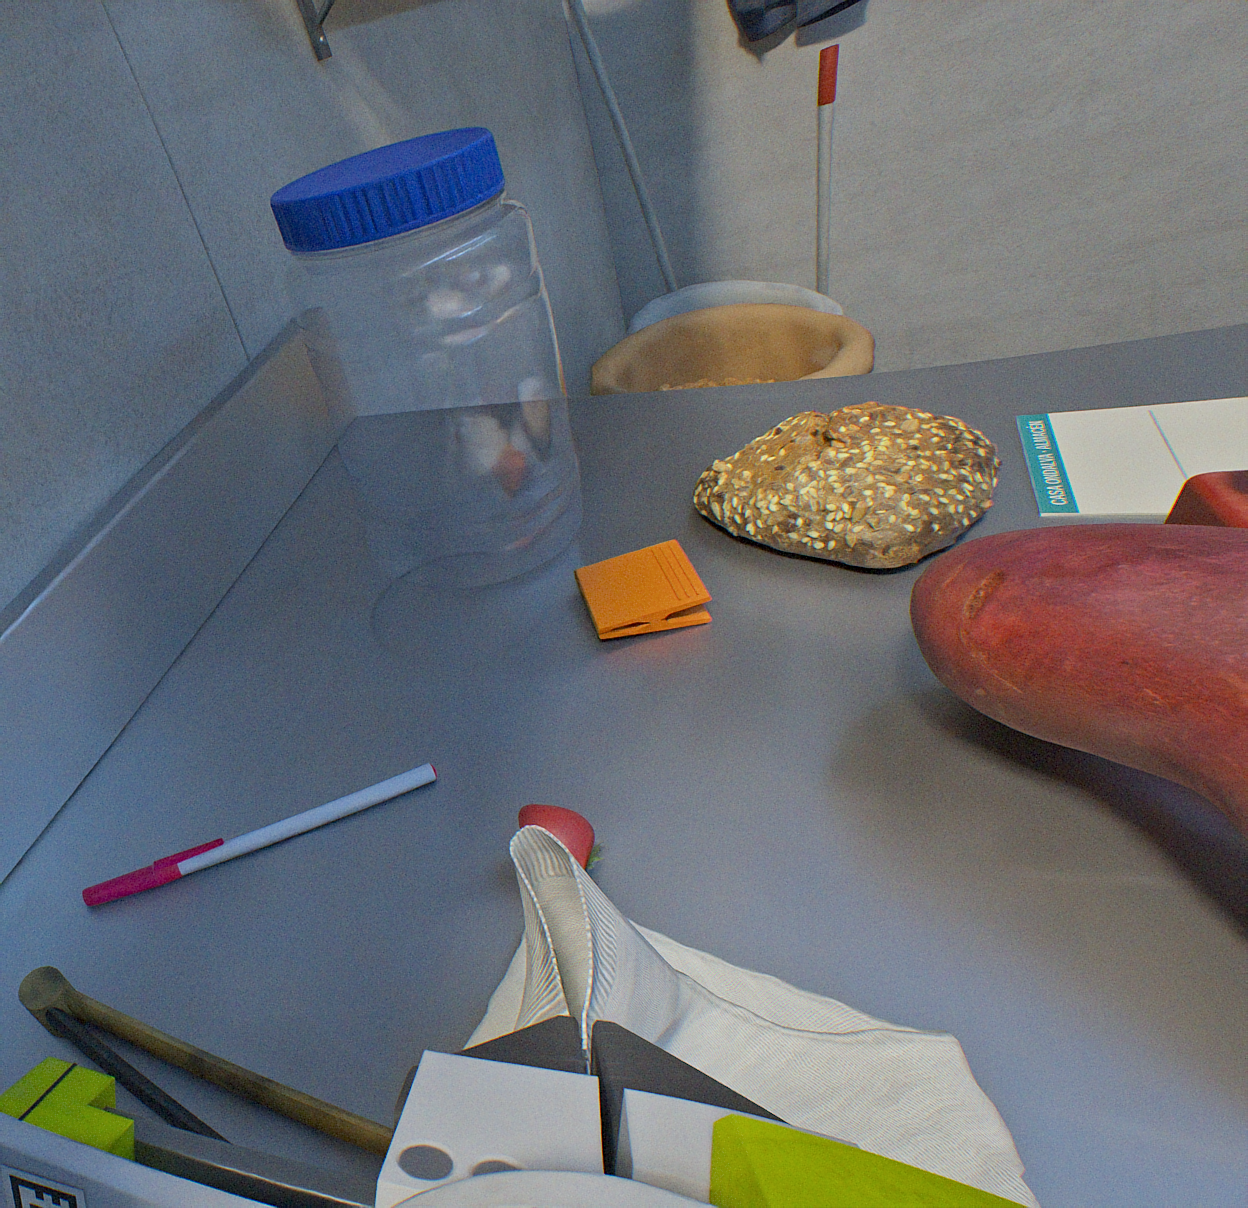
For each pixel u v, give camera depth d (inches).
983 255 54.34
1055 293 53.60
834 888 7.76
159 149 18.19
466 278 34.54
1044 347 55.53
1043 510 10.38
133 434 17.62
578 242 56.79
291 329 21.52
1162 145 47.85
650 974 6.44
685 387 41.57
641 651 12.03
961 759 8.21
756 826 8.78
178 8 18.76
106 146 16.85
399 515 18.49
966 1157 5.56
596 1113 3.11
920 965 6.88
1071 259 52.27
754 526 12.20
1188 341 12.04
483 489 17.88
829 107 51.84
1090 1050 6.07
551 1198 2.29
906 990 6.77
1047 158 50.17
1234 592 5.90
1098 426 11.24
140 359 17.76
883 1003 6.77
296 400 21.04
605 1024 5.19
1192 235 49.34
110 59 16.90
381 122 27.97
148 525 16.67
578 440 17.80
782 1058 6.58
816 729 9.38
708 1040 6.93
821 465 11.37
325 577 17.72
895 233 56.35
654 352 41.78
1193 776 6.09
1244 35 44.59
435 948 9.67
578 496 16.10
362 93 26.82
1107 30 46.38
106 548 15.77
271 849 12.26
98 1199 3.20
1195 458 10.16
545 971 6.06
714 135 59.66
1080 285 52.79
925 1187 2.25
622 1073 4.13
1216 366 11.40
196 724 15.50
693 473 14.94
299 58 23.38
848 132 54.47
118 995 11.11
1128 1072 5.93
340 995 9.71
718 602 12.01
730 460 13.19
